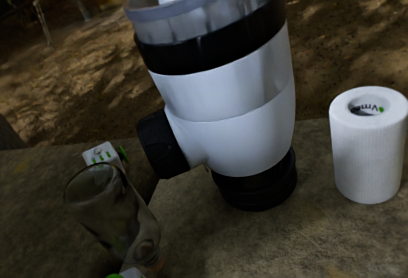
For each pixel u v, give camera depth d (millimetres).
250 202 246
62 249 295
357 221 219
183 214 278
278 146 208
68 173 391
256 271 217
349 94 208
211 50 153
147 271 246
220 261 231
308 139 295
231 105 174
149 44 165
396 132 183
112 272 286
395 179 211
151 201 304
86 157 330
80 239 297
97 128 1968
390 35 1679
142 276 218
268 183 251
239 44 153
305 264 209
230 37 150
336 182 240
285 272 209
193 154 209
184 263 240
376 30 1761
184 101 180
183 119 195
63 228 317
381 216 216
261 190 235
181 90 174
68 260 282
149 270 246
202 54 154
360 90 207
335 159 221
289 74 188
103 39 3612
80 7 4659
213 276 224
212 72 160
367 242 206
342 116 194
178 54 157
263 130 190
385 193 216
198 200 284
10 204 382
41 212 349
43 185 390
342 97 208
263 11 152
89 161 325
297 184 260
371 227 213
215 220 261
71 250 290
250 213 254
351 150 198
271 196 242
